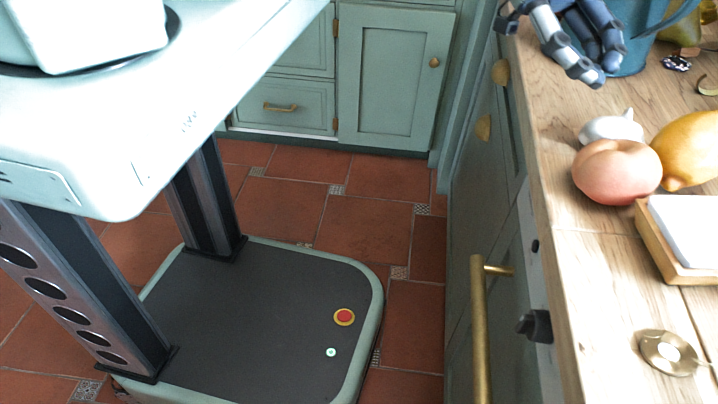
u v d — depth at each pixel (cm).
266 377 99.5
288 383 98.7
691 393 36.3
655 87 68.9
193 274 117.5
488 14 121.8
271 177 181.3
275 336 106.3
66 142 27.4
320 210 169.5
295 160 188.8
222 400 95.8
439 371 127.9
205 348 103.6
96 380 123.2
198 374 99.4
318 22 145.5
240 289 114.9
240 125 183.1
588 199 51.4
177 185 101.3
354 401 102.3
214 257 120.7
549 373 49.6
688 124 49.7
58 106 29.1
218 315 109.6
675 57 73.6
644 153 45.3
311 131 180.8
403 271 151.4
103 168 28.8
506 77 90.7
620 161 45.4
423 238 161.7
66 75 31.5
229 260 120.2
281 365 101.5
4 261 66.9
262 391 97.3
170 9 39.3
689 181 50.0
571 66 46.2
